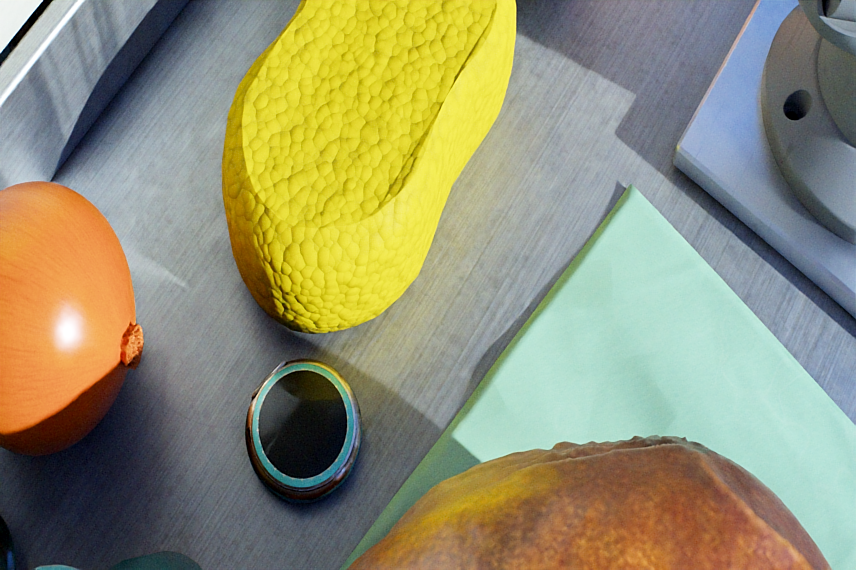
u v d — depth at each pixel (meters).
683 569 0.315
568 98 0.522
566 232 0.496
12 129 0.456
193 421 0.459
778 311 0.485
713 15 0.543
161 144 0.506
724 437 0.456
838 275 0.478
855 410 0.469
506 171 0.506
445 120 0.456
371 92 0.456
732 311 0.483
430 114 0.453
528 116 0.517
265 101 0.453
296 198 0.438
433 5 0.473
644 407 0.463
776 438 0.457
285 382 0.457
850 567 0.434
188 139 0.508
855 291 0.476
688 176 0.506
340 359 0.471
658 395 0.464
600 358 0.471
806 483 0.448
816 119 0.484
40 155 0.481
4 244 0.394
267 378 0.459
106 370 0.412
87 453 0.452
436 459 0.455
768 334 0.480
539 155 0.510
